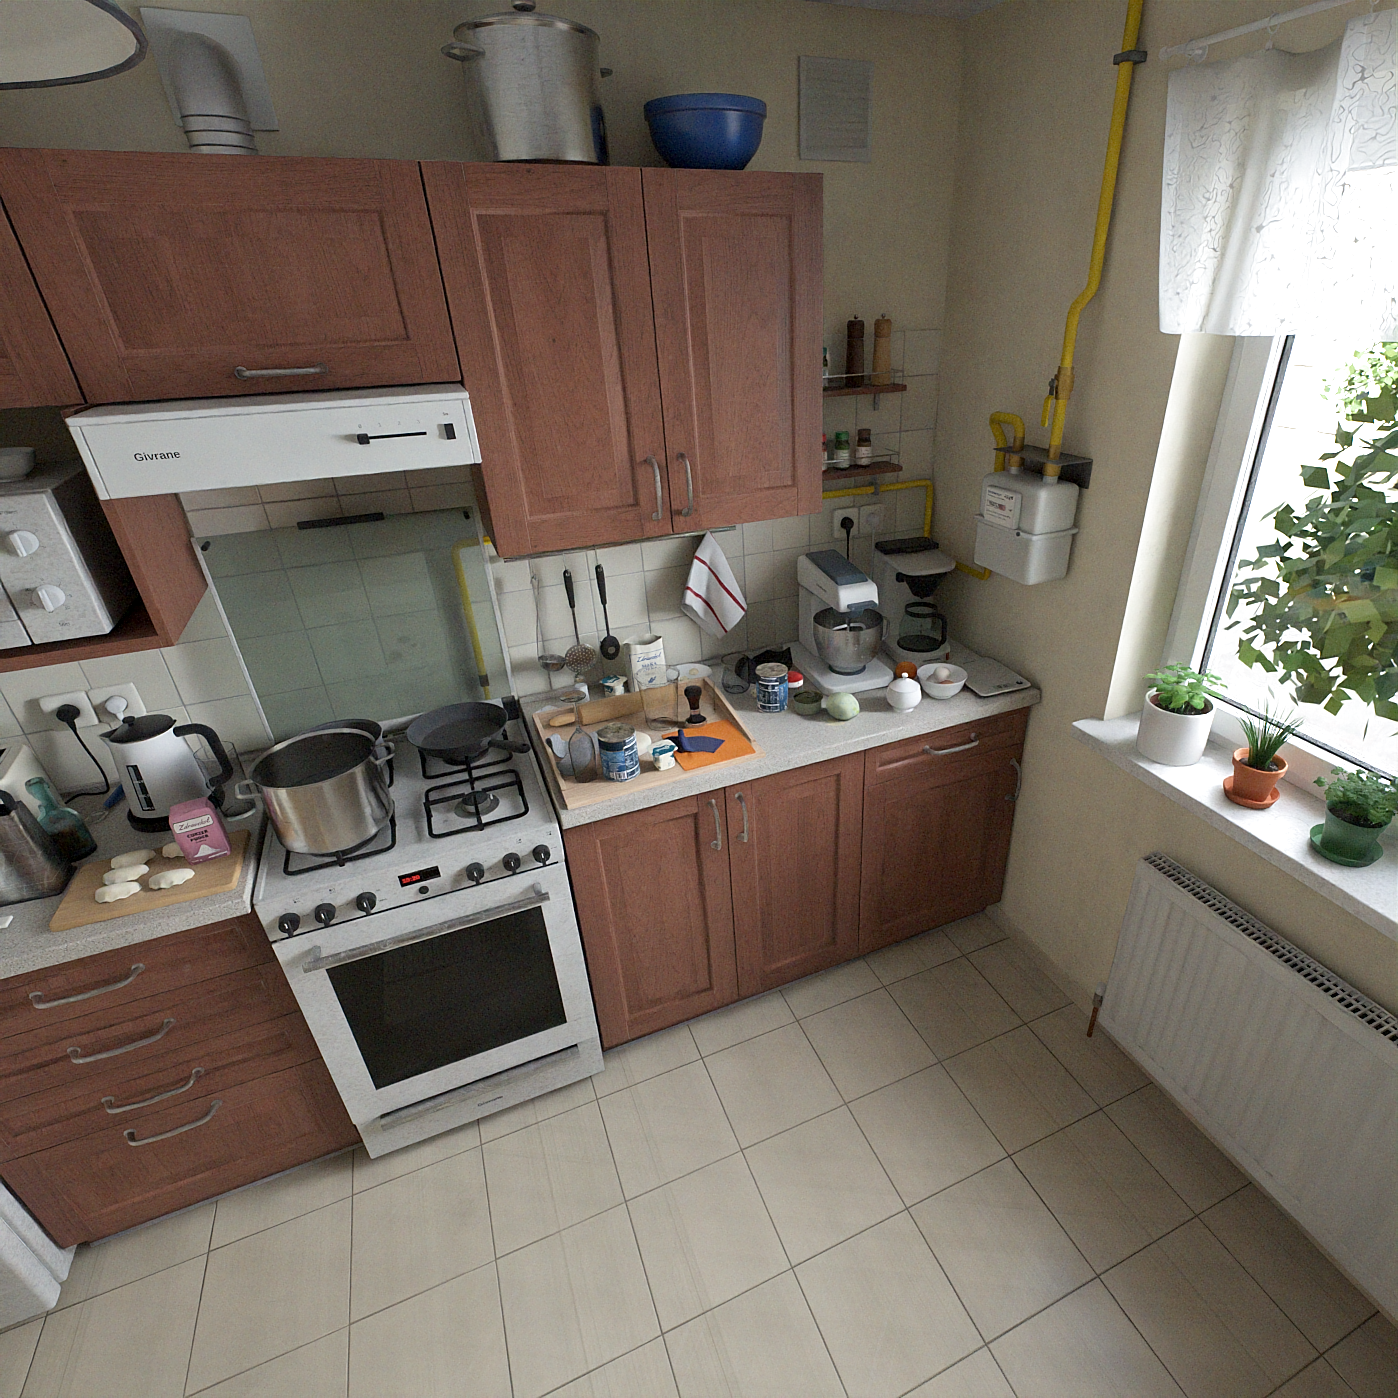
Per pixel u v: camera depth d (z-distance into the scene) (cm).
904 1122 206.4
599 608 221.4
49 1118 159.5
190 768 174.5
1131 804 201.9
